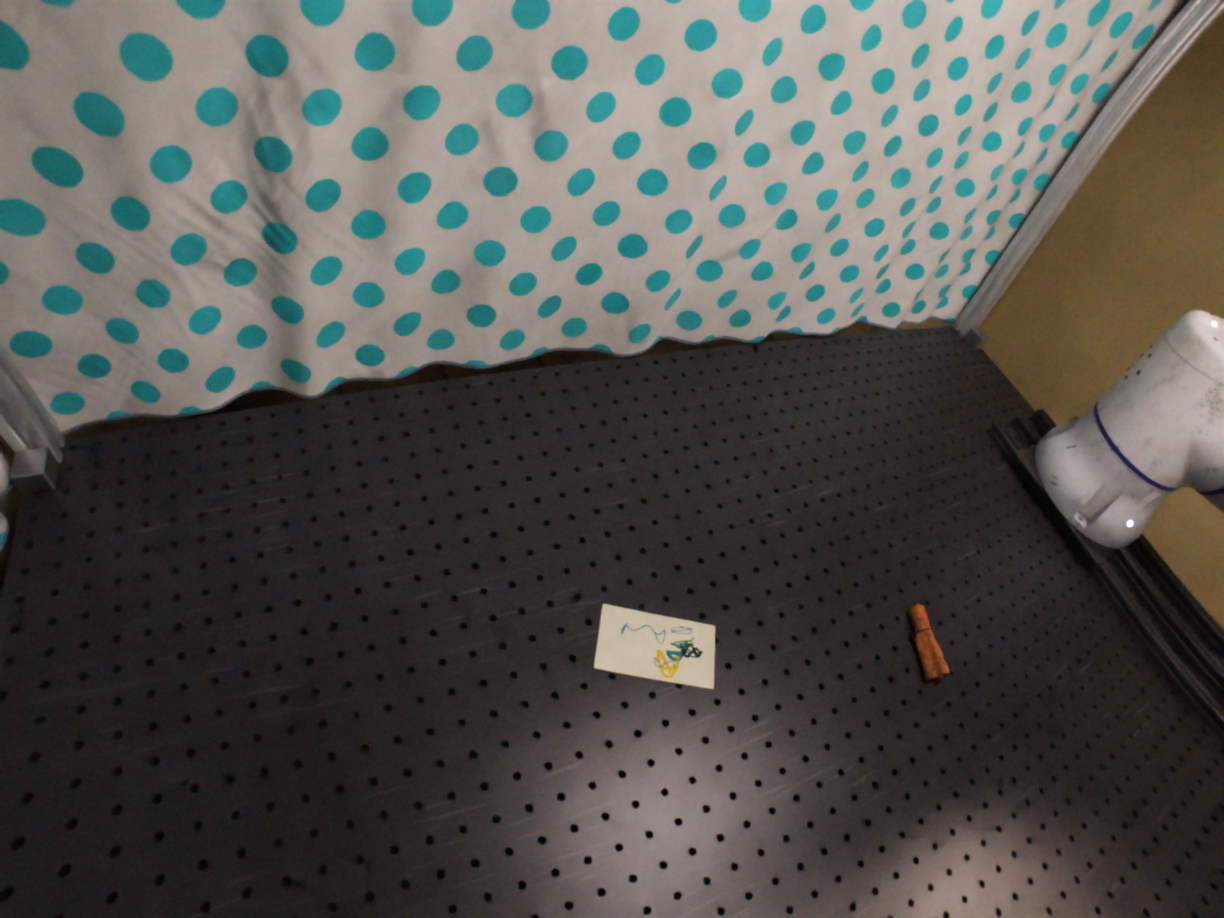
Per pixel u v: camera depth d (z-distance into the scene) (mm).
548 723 461
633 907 384
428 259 553
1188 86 1132
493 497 580
